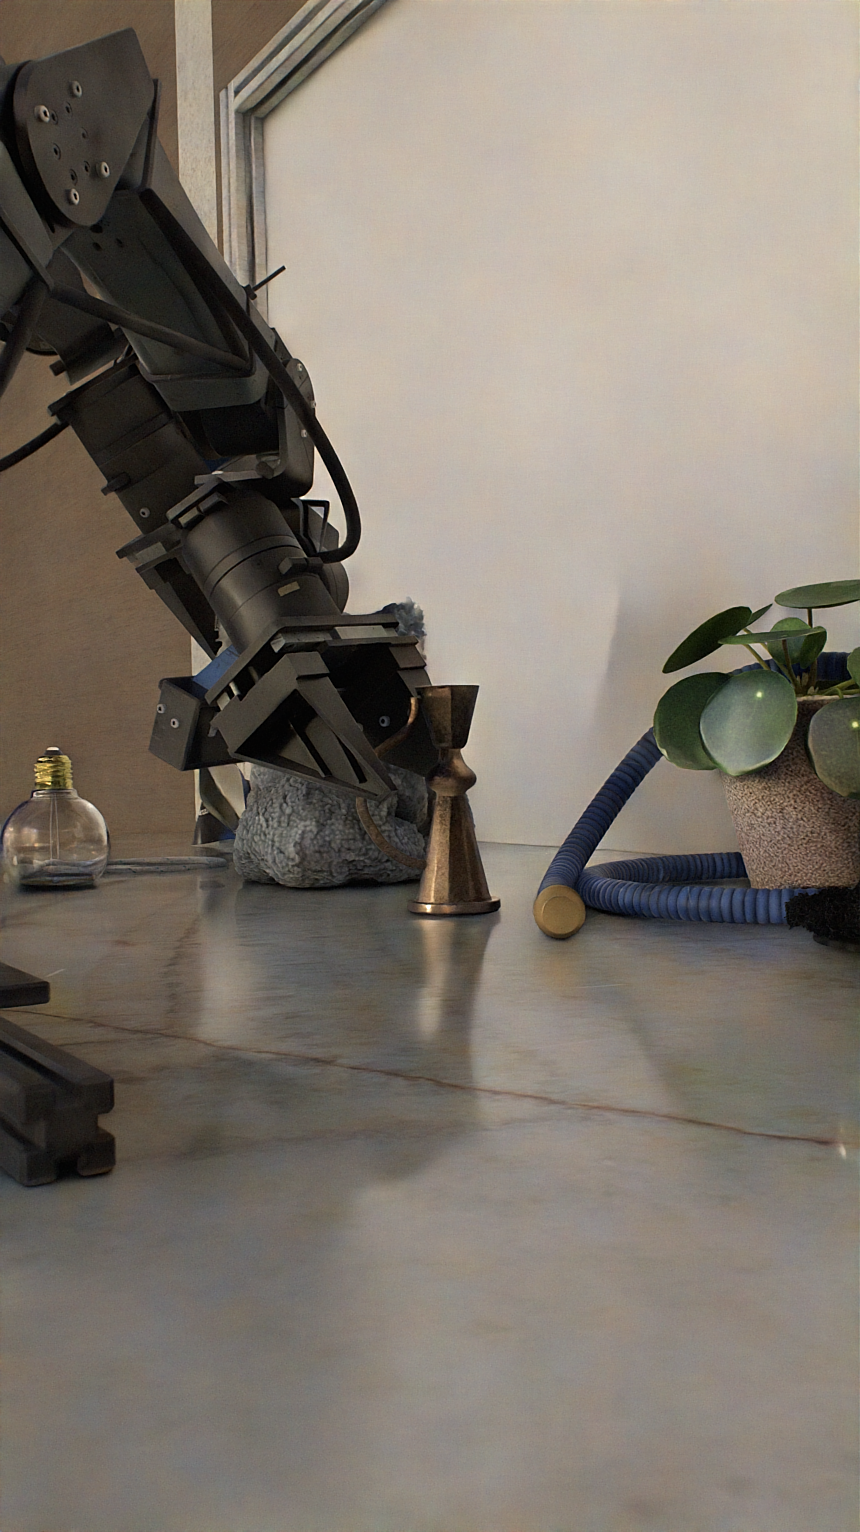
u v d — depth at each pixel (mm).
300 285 1647
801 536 993
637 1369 190
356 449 1541
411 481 1443
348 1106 338
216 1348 201
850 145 948
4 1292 224
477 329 1334
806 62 979
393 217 1462
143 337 736
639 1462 166
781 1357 193
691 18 1076
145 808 2515
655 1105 331
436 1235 246
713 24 1056
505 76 1286
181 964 582
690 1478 162
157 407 918
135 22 2470
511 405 1290
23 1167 278
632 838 1157
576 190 1201
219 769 1309
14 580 3226
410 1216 256
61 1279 229
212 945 639
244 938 661
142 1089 361
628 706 1158
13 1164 281
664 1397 182
